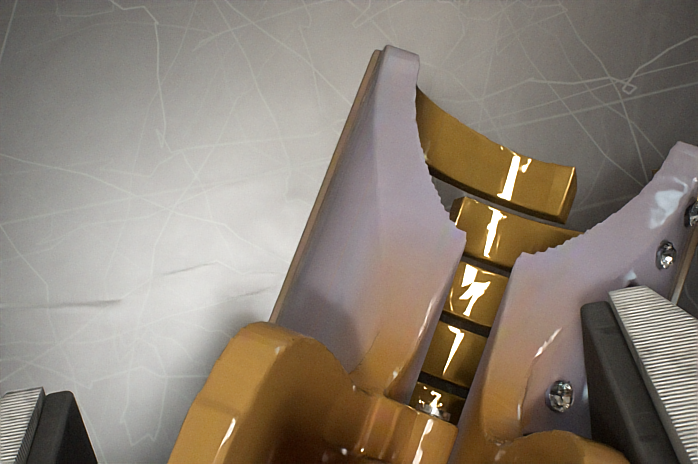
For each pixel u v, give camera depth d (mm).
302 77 155
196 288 155
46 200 155
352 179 98
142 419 155
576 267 92
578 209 155
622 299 80
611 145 155
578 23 155
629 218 95
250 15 155
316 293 95
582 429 90
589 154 155
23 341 155
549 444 74
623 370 74
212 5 155
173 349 155
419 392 115
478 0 155
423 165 96
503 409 86
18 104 155
